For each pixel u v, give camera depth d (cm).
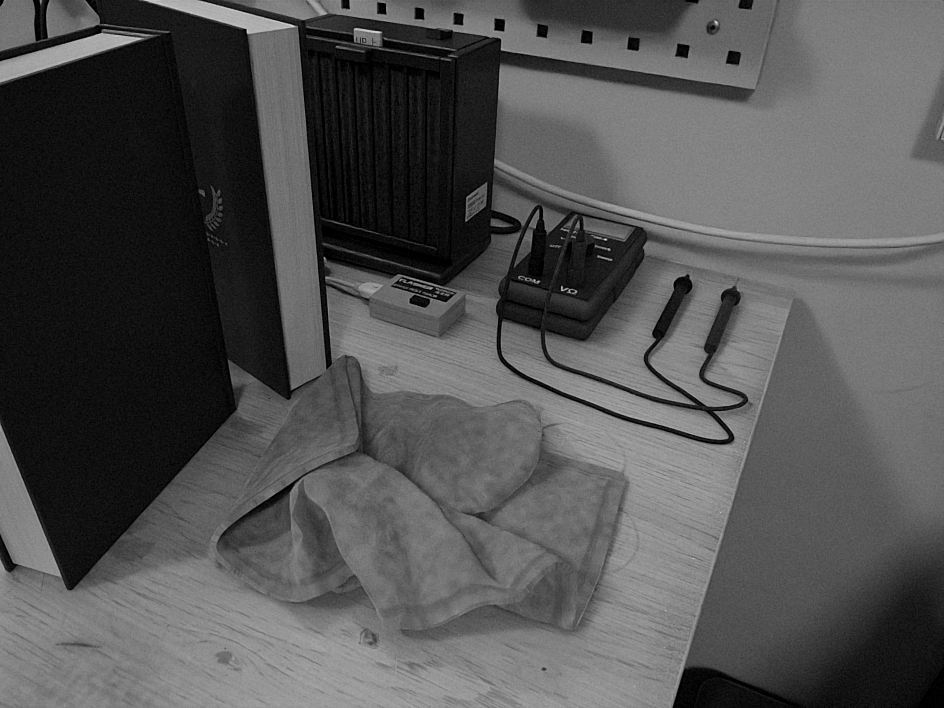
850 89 57.8
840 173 61.0
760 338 58.9
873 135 58.7
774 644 89.4
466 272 66.0
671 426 49.4
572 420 49.5
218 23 38.1
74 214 32.4
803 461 75.6
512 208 76.3
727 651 93.5
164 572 38.1
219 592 37.2
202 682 33.3
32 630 35.1
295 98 41.4
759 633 89.6
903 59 55.4
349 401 44.5
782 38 58.2
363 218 65.4
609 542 40.9
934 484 70.5
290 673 33.8
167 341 40.5
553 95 68.6
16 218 29.5
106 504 38.2
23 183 29.5
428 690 33.4
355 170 62.3
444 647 35.2
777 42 58.5
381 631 35.8
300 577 35.7
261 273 45.4
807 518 78.7
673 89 63.6
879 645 82.5
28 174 29.7
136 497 40.5
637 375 54.0
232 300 49.4
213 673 33.6
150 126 35.9
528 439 43.4
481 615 36.7
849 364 68.5
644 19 60.0
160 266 38.7
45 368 32.5
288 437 42.8
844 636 84.1
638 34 60.8
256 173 41.4
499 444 43.6
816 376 70.5
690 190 67.2
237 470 44.4
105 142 33.3
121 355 37.1
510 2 64.1
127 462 39.2
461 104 56.3
